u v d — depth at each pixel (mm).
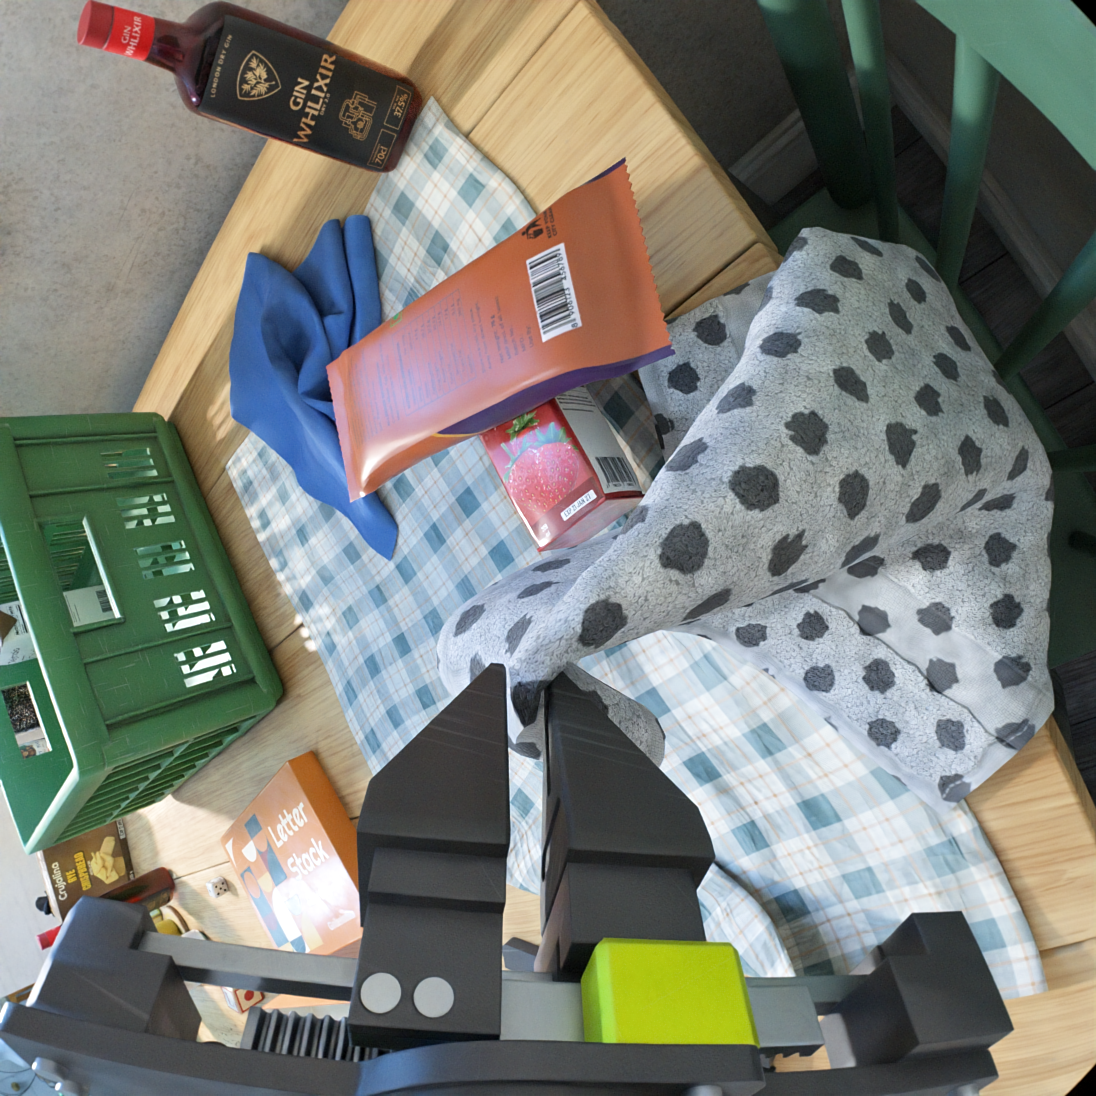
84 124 401
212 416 559
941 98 615
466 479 383
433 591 416
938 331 218
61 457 515
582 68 296
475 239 351
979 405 204
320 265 425
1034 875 231
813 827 286
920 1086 91
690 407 278
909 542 240
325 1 406
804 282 207
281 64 295
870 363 191
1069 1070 221
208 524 578
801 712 281
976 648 232
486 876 108
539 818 385
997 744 229
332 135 336
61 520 489
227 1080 83
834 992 114
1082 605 426
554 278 239
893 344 200
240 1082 83
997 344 437
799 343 190
